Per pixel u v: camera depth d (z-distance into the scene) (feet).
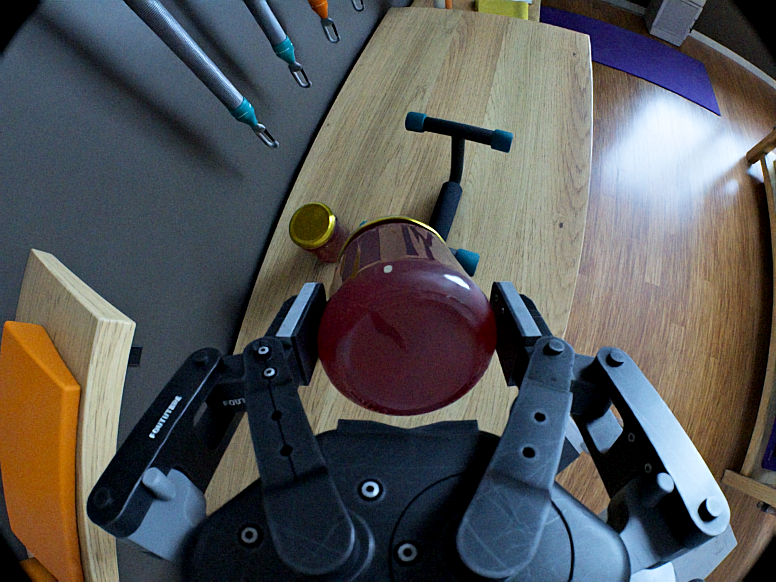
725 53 3.600
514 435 0.168
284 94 1.431
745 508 2.376
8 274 0.478
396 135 1.657
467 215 1.492
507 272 1.406
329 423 1.457
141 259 0.985
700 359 3.271
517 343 0.292
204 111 1.025
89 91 0.551
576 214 1.375
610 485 0.193
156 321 1.128
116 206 0.813
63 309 0.421
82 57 0.471
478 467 0.171
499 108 1.559
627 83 4.213
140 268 0.990
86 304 0.404
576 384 0.242
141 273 1.000
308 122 1.728
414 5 2.219
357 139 1.707
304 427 0.181
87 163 0.651
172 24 0.572
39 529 0.292
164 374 1.223
